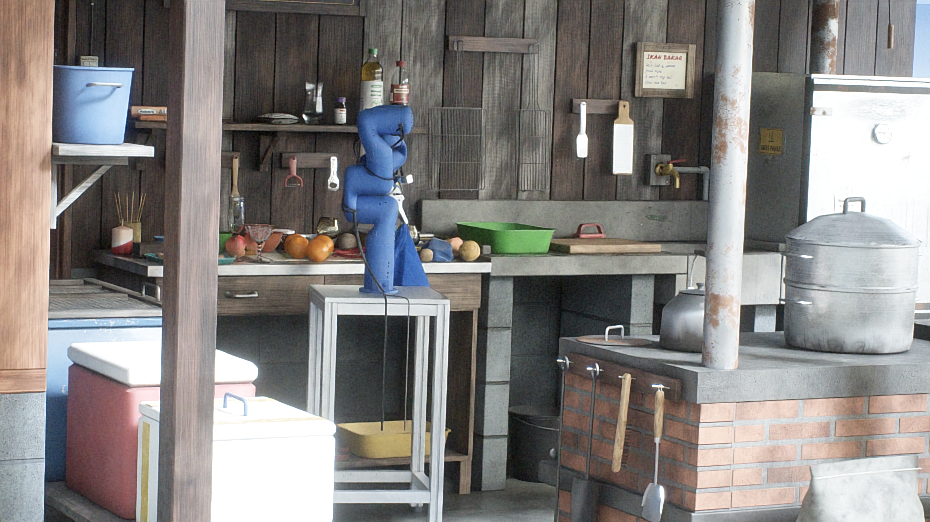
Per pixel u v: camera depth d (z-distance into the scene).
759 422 5.790
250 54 8.013
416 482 7.513
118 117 5.049
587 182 8.712
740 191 5.728
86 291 6.339
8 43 4.886
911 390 6.007
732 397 5.738
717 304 5.746
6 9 4.877
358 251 7.977
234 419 4.994
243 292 7.466
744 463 5.779
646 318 8.271
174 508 4.706
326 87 8.161
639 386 5.891
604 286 8.394
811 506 5.651
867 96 8.548
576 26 8.623
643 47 8.743
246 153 8.042
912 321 6.242
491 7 8.445
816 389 5.860
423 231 8.350
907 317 6.203
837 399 5.898
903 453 6.016
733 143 5.706
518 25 8.506
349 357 8.307
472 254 7.853
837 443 5.910
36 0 4.906
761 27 9.020
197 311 4.688
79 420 5.558
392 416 8.413
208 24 4.639
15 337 4.956
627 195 8.802
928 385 6.032
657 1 8.781
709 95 8.936
